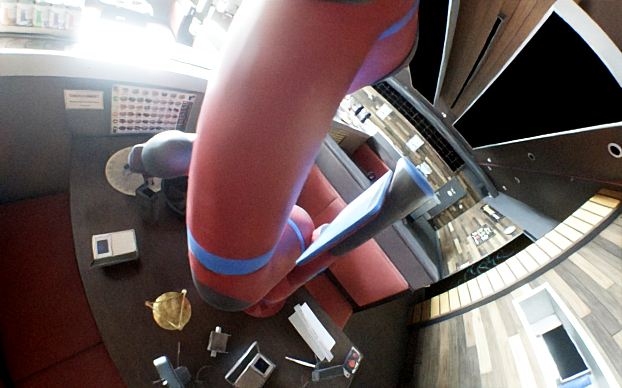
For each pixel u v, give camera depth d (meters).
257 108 0.087
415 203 0.252
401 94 6.445
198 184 0.113
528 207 3.090
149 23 1.644
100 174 0.373
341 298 1.102
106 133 0.441
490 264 1.961
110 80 0.336
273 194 0.121
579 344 0.425
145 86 0.448
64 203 0.367
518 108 1.320
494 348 0.916
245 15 0.073
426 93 3.871
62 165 0.345
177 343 0.303
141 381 0.191
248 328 0.448
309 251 0.261
